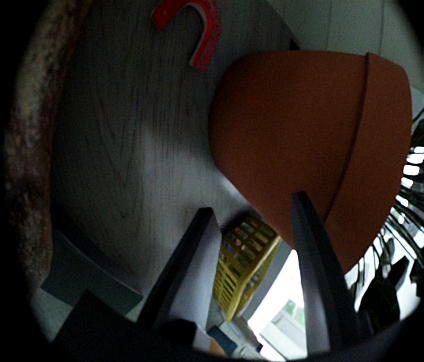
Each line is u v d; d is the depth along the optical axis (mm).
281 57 111
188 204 185
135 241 142
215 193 219
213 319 537
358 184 56
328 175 71
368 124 53
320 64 83
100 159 94
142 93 103
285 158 93
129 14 71
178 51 110
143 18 79
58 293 63
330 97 72
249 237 266
